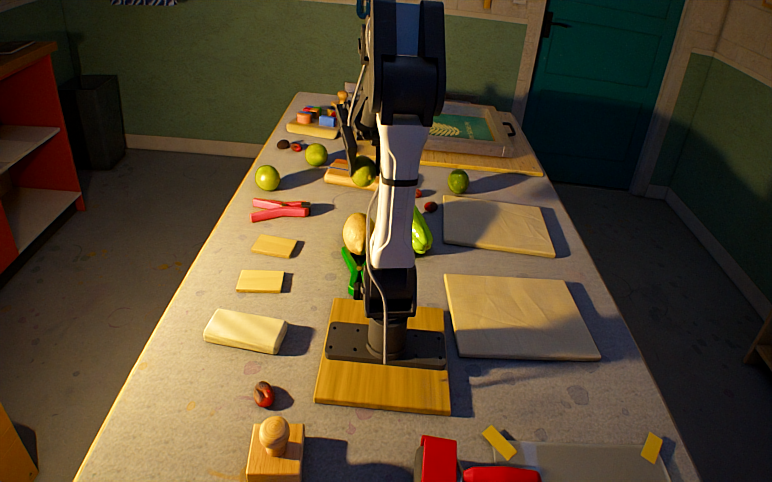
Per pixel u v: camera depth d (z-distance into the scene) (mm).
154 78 3086
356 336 749
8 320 1884
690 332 2245
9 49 1978
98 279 2168
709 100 2949
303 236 1003
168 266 2300
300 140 1412
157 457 573
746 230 2556
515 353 765
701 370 2037
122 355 1822
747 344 2199
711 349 2154
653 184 3393
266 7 2860
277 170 1134
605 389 733
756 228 2474
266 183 1111
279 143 1333
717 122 2862
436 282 916
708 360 2092
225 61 3029
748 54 2570
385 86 530
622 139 3327
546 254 1016
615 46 3007
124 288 2138
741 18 2626
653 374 2000
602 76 3110
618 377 755
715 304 2447
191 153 3339
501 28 2895
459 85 3079
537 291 902
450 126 1574
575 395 719
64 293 2064
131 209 2683
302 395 676
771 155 2376
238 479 565
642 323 2273
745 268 2545
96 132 2889
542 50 3028
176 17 2889
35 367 1712
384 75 527
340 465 595
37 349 1784
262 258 928
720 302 2465
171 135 3290
